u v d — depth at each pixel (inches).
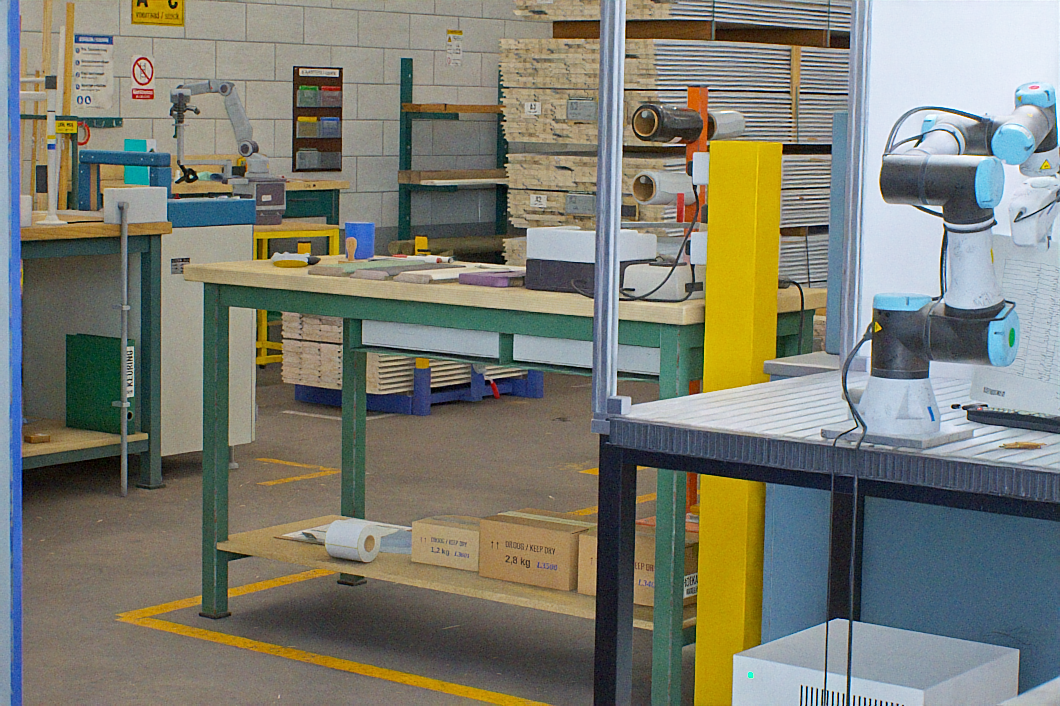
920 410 135.18
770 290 189.28
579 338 198.38
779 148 188.62
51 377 316.56
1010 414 142.54
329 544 218.83
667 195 276.52
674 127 275.64
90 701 195.89
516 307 200.06
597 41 431.72
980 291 131.96
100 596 236.71
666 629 194.64
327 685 202.76
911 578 179.46
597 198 144.60
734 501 189.78
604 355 145.18
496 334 206.61
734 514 189.88
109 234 290.38
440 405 389.07
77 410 303.35
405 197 505.29
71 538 267.09
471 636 222.32
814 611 185.01
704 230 205.93
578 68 434.25
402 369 376.81
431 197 515.68
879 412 135.35
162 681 203.02
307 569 252.24
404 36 503.35
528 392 401.75
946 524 177.27
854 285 170.91
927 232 168.27
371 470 319.95
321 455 332.42
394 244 500.57
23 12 416.78
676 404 150.43
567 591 207.26
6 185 95.67
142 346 300.33
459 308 206.20
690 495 287.84
